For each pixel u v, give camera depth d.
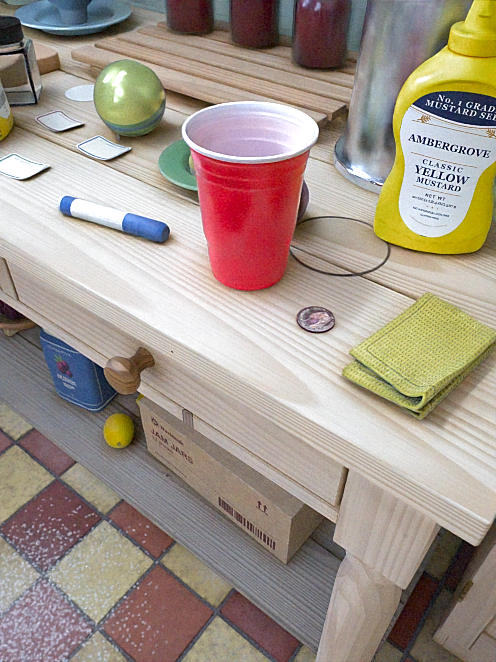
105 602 1.072
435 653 1.013
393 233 0.491
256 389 0.380
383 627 0.559
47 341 1.064
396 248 0.498
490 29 0.383
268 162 0.361
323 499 0.466
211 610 1.062
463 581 0.969
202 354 0.401
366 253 0.492
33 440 1.340
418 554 0.412
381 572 0.459
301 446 0.439
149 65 0.753
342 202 0.555
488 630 0.873
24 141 0.646
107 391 1.148
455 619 0.903
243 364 0.394
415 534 0.401
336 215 0.537
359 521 0.438
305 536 0.949
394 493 0.347
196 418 0.527
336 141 0.628
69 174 0.591
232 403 0.469
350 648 0.594
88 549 1.146
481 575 0.799
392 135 0.534
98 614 1.056
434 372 0.368
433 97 0.410
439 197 0.456
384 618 0.538
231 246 0.418
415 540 0.405
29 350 1.289
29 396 1.190
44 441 1.338
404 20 0.475
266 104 0.424
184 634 1.031
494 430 0.354
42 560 1.130
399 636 1.033
